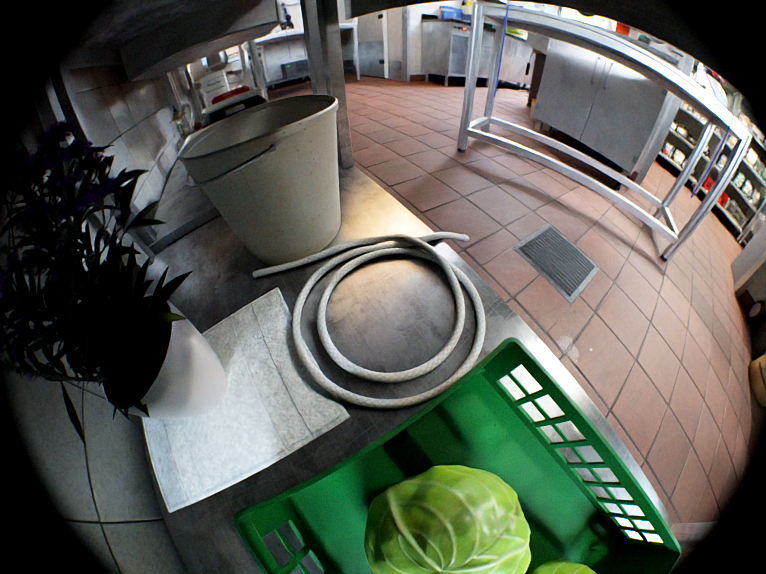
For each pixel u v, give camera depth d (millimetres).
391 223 475
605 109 793
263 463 230
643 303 569
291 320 351
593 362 479
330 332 342
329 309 364
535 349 316
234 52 2309
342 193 545
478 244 717
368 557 126
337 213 431
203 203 542
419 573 95
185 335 196
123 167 412
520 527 111
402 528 124
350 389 295
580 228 782
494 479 160
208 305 370
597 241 741
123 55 237
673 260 693
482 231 755
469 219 790
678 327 498
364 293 380
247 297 379
